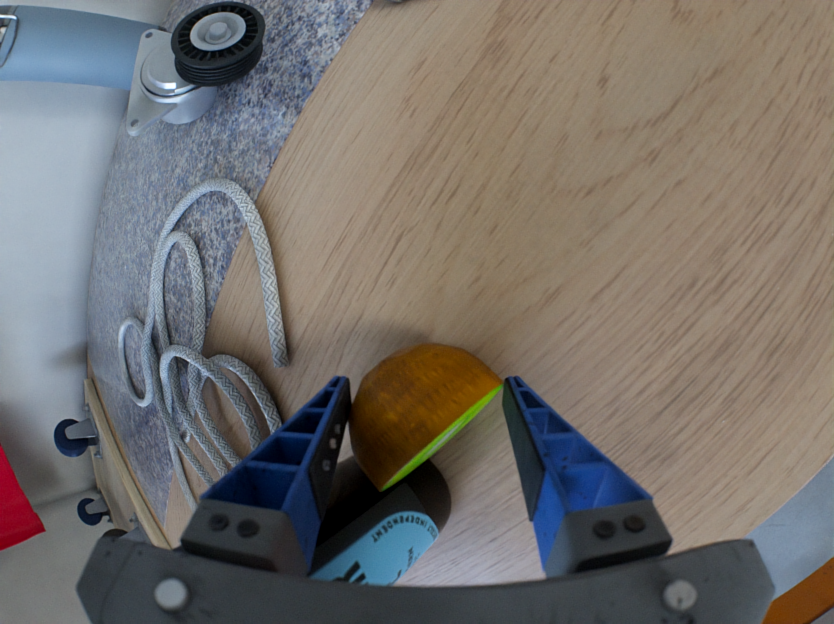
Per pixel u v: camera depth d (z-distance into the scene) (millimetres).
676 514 116
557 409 138
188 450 286
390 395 112
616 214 119
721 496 106
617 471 78
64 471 683
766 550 694
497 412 151
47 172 322
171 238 259
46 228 371
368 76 162
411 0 144
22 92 216
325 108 177
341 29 165
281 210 200
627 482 74
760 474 97
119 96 345
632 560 58
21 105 226
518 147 133
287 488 83
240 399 230
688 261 108
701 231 104
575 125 121
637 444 123
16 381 443
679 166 105
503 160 137
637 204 115
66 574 565
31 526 456
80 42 188
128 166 338
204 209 242
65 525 670
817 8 51
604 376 128
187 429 288
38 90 236
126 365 386
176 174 265
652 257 115
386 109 159
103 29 202
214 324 250
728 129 92
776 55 73
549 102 124
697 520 111
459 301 154
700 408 110
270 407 215
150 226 301
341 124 173
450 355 122
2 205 281
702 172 101
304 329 200
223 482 74
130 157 334
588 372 131
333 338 190
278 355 201
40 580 484
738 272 99
